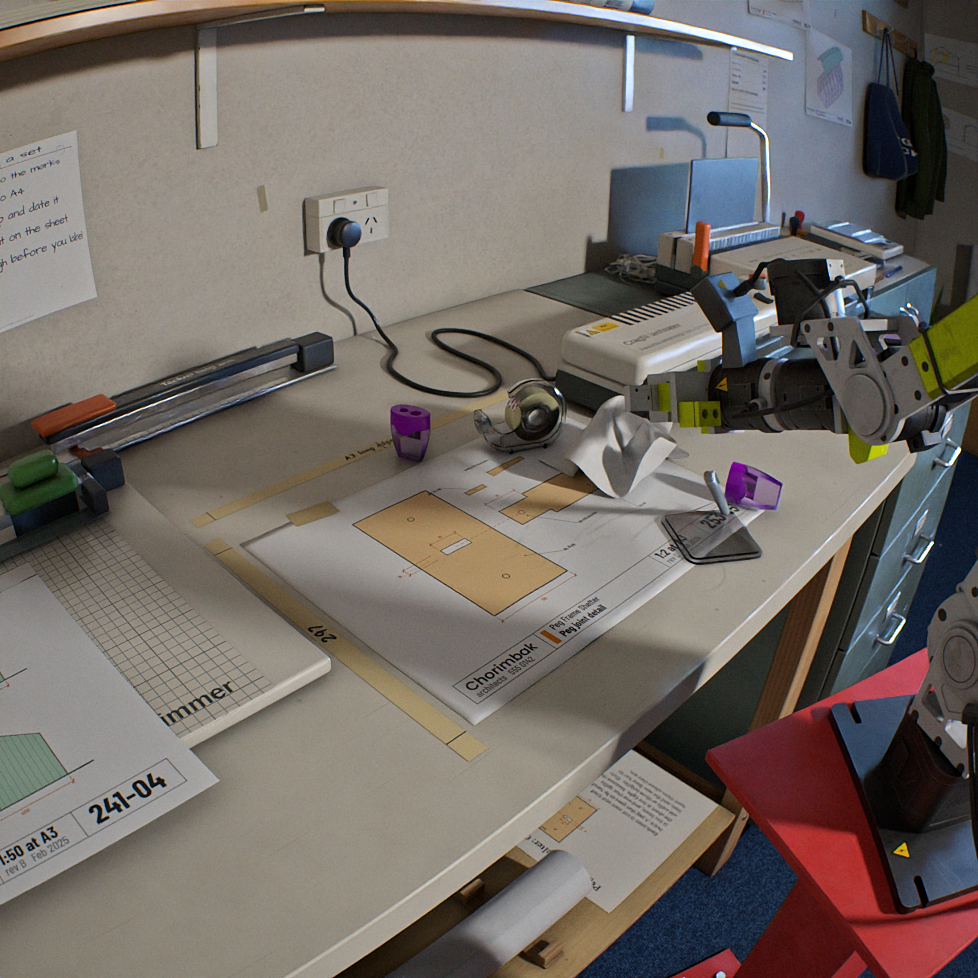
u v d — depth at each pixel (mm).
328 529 782
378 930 449
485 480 859
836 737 588
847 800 535
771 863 1431
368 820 506
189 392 964
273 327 1110
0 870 420
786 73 1772
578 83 1301
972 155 2601
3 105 708
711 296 635
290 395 1031
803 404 553
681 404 642
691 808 1331
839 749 579
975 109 2473
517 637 656
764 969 672
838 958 562
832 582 1067
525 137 1275
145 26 679
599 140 1400
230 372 988
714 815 1316
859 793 536
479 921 1058
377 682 613
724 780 572
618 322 1003
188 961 408
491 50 1145
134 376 992
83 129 797
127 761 510
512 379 1075
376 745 561
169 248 951
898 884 451
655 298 1388
